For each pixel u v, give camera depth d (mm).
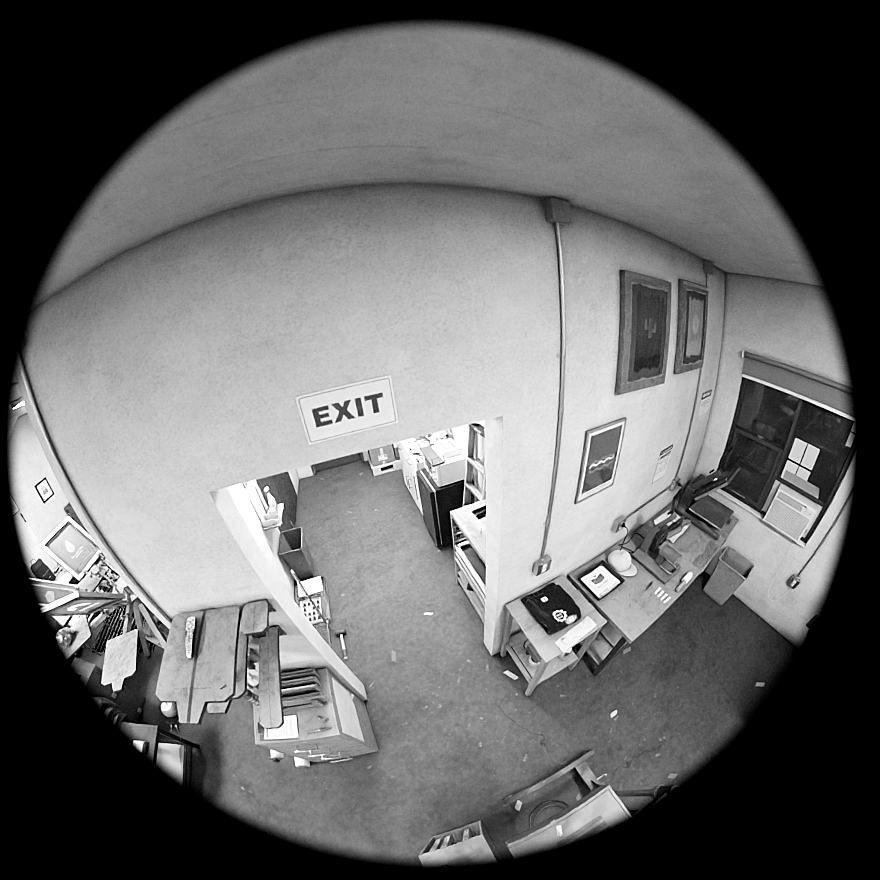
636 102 196
